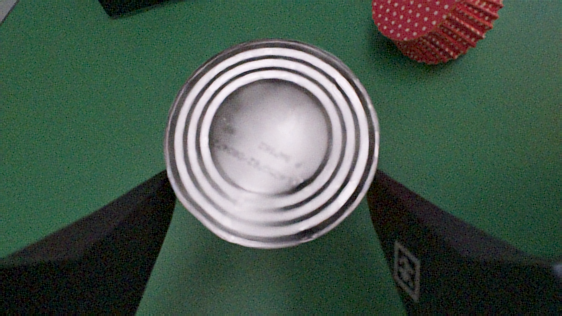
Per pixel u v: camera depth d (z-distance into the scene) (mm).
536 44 222
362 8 235
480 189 202
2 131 227
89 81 232
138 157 217
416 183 205
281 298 193
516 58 220
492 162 205
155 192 104
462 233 81
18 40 243
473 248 75
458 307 75
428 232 85
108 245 82
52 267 64
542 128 208
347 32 231
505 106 213
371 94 219
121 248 87
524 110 212
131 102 227
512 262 59
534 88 215
